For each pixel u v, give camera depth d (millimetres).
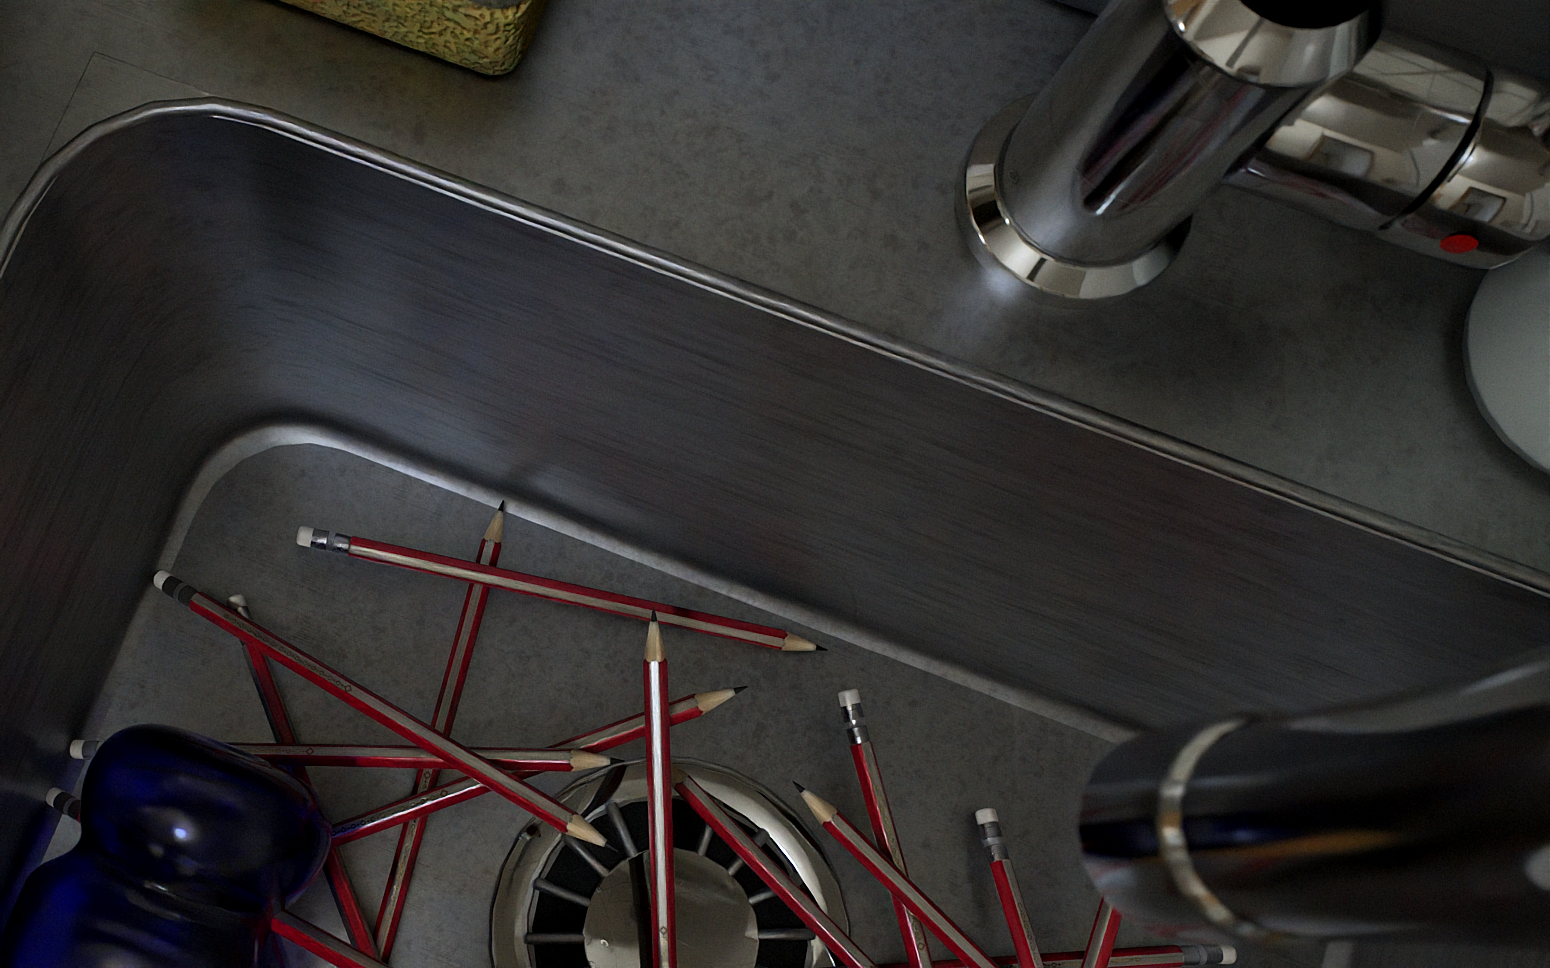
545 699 451
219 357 415
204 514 462
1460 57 237
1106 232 276
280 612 456
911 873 441
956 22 311
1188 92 234
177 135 315
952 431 318
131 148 314
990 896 440
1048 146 271
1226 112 234
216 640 454
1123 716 440
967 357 296
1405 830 103
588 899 437
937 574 393
